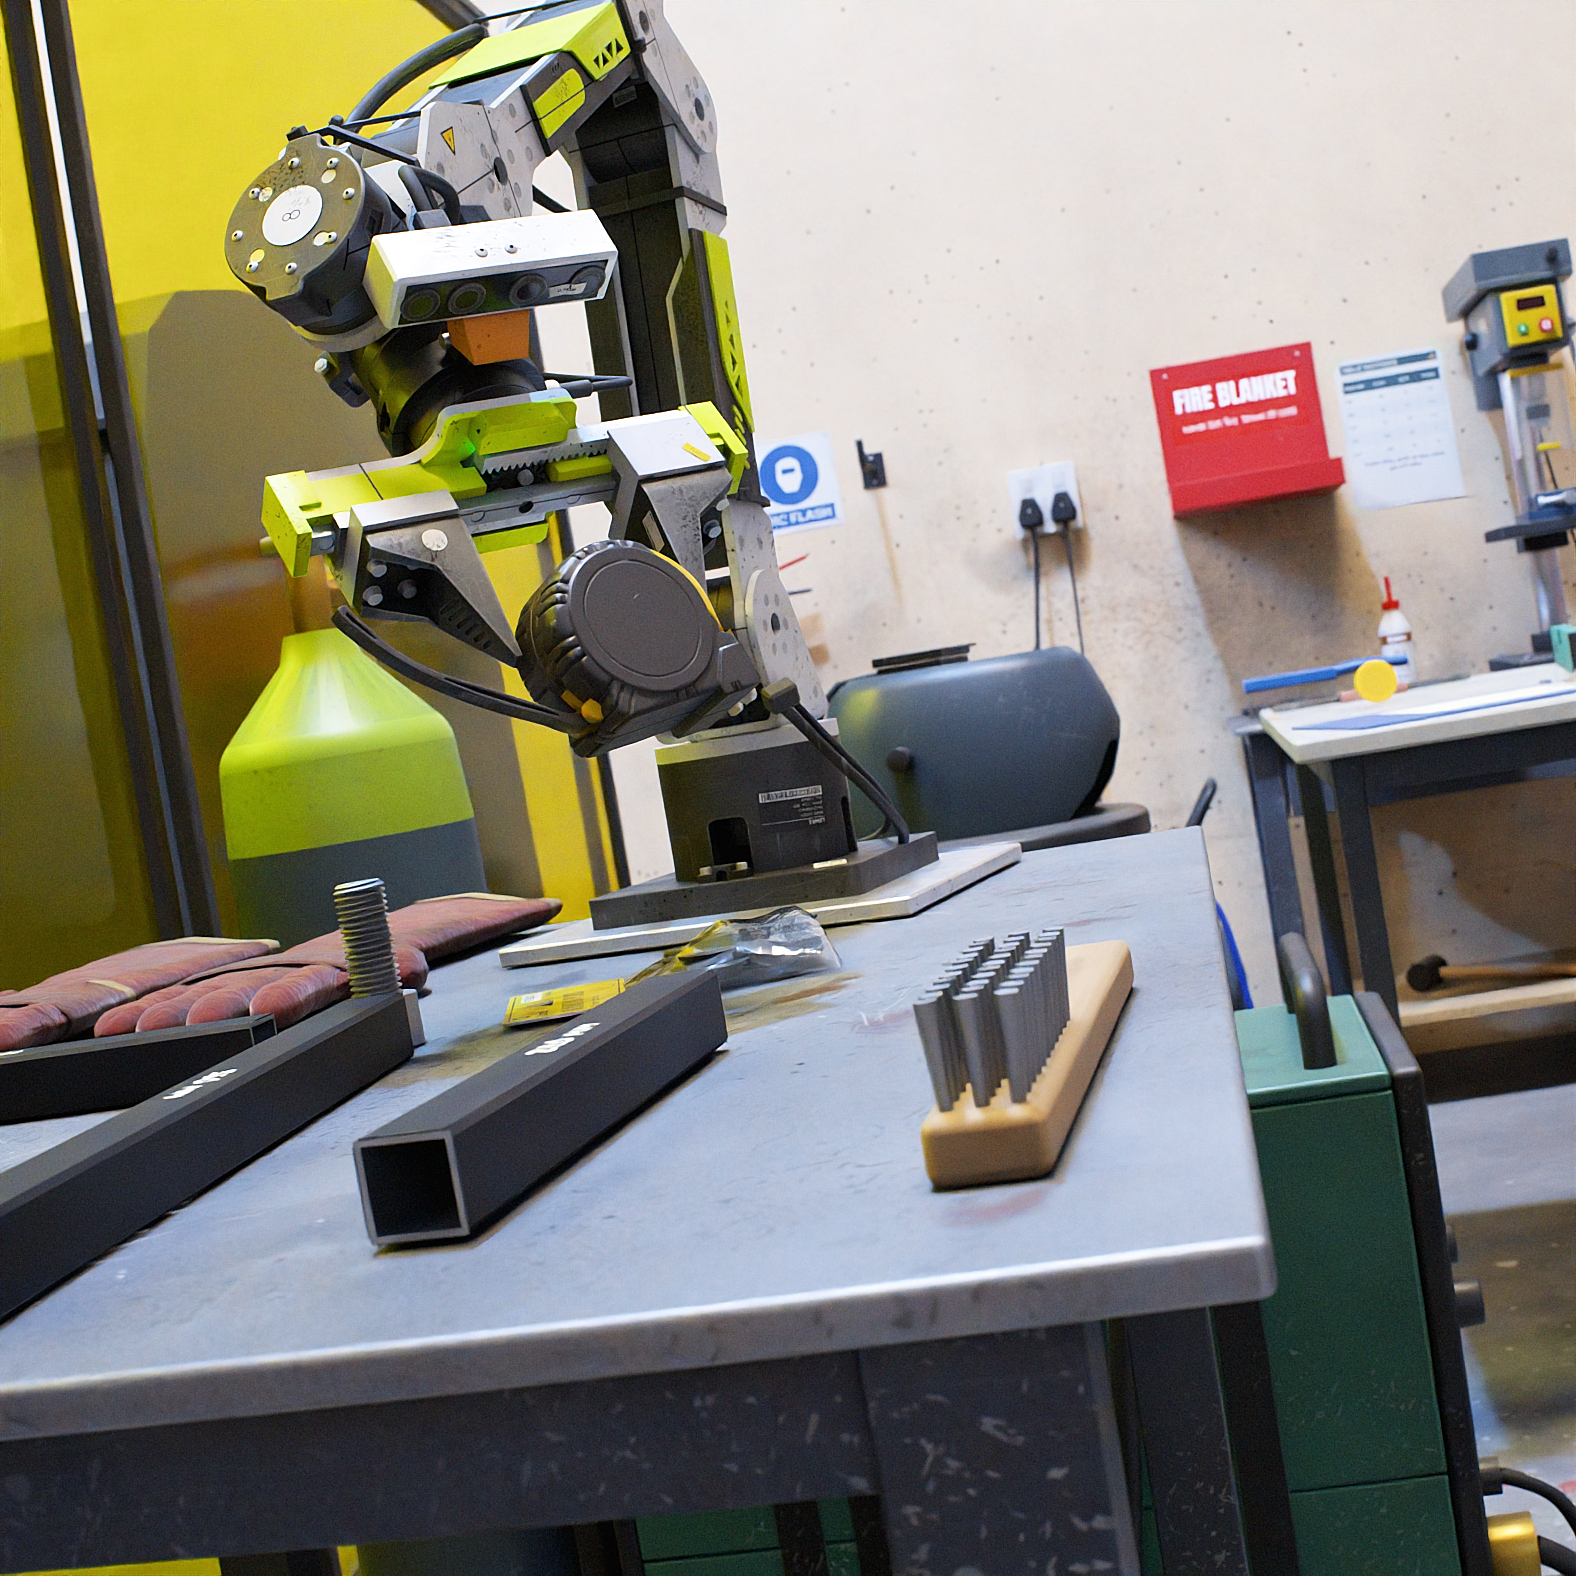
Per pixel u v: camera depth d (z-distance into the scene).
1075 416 4.656
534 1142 0.575
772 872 1.148
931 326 4.689
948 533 4.710
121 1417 0.458
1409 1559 1.460
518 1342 0.444
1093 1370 0.456
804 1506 1.517
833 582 4.753
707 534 0.913
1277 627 4.622
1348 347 4.565
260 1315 0.489
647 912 1.151
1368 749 2.296
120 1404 0.458
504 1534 1.636
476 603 0.827
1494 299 4.038
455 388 0.881
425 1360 0.447
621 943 1.119
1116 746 2.423
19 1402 0.461
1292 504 4.602
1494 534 4.133
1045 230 4.641
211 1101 0.664
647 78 1.110
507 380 0.888
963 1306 0.430
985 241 4.661
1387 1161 1.446
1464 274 4.135
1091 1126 0.544
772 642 1.162
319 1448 0.481
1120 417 4.643
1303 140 4.552
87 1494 0.490
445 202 0.901
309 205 0.863
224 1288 0.521
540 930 1.340
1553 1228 3.237
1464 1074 4.361
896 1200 0.501
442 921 1.242
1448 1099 4.173
